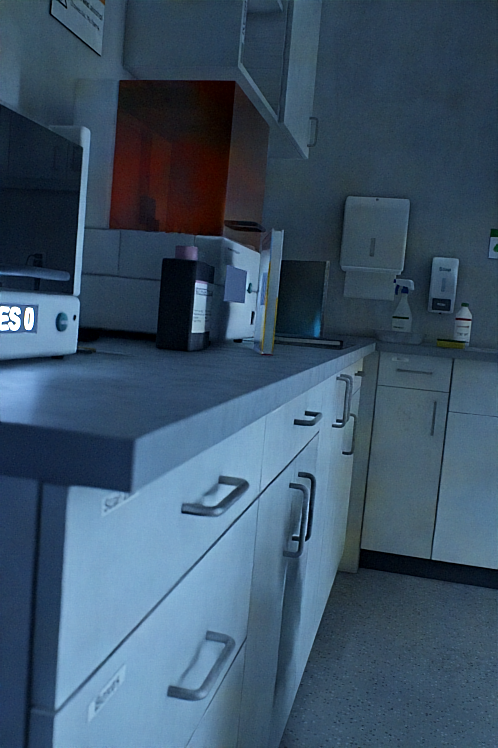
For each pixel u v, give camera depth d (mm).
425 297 3208
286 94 2187
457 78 3114
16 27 1331
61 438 402
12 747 427
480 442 2612
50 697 420
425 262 3198
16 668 422
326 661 2025
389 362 2670
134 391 597
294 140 2404
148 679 581
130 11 1765
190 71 1778
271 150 2576
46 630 417
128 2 1765
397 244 3115
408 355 2652
